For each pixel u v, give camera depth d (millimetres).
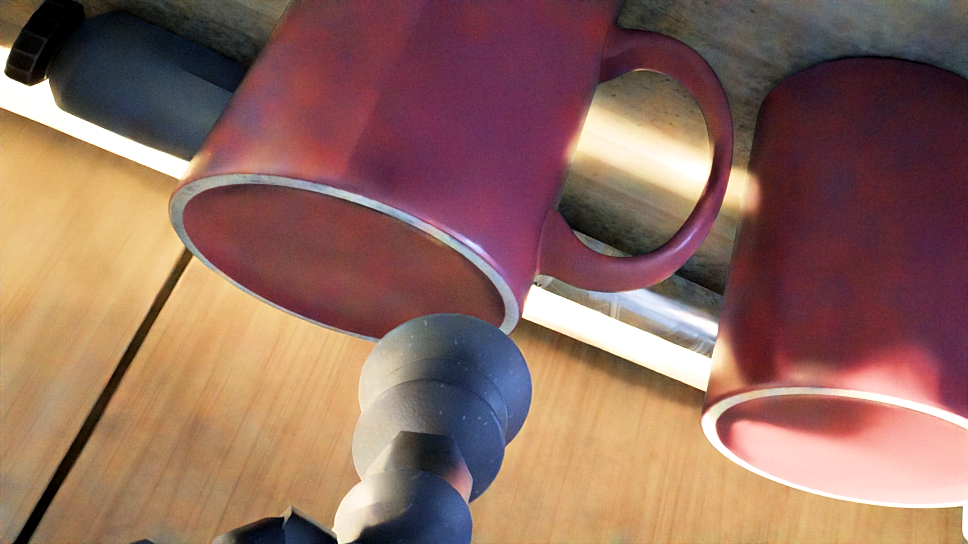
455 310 236
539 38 240
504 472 452
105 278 413
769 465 276
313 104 208
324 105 208
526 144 227
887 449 253
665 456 494
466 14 230
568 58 247
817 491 282
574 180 374
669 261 235
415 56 219
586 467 472
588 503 464
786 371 233
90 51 316
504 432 142
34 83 323
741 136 332
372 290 236
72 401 386
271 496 403
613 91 326
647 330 391
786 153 280
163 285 423
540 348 490
